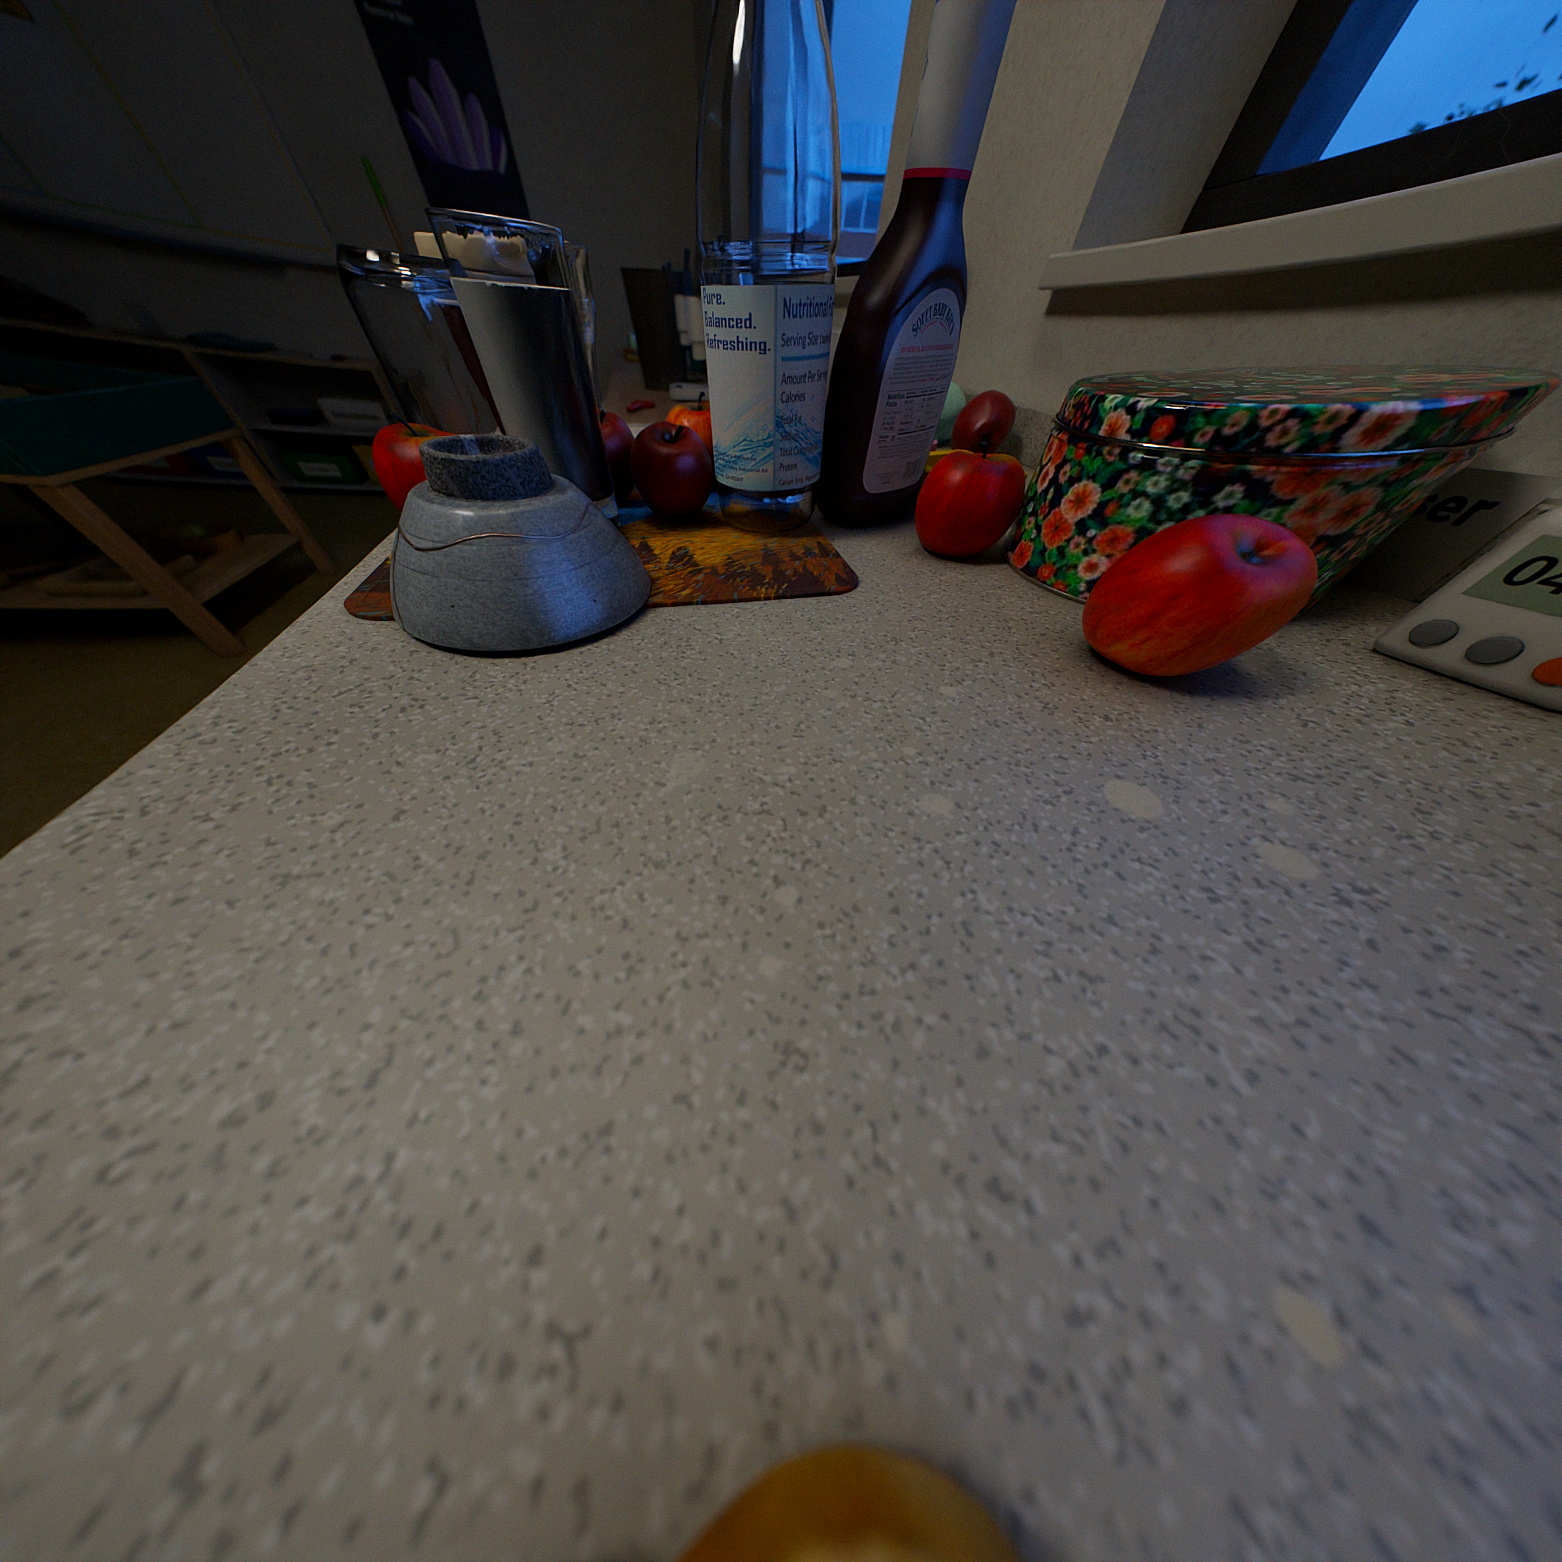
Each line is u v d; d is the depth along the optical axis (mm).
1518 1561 81
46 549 1818
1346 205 317
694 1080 111
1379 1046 124
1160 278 410
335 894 143
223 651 1686
